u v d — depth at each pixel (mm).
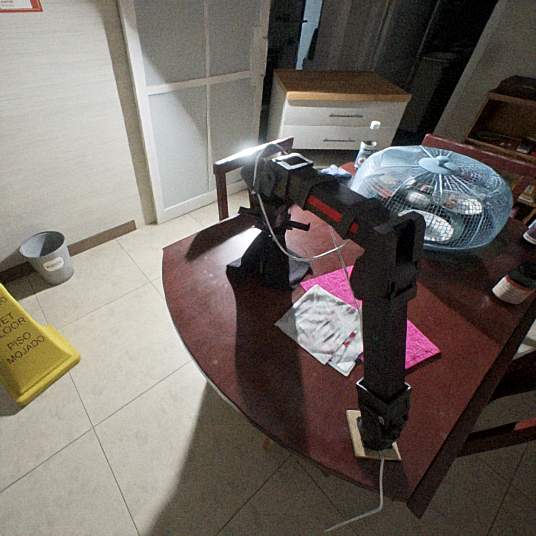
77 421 1311
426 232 942
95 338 1609
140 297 1819
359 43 2724
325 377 693
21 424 1299
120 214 2142
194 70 1849
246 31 1922
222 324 794
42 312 1727
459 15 3577
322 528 1073
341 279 914
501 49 2059
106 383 1434
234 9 1797
